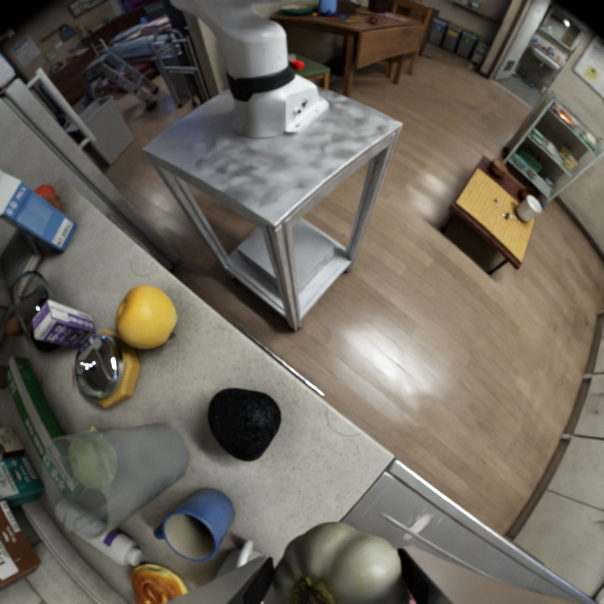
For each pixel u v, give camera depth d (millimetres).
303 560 66
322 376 1191
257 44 207
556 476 949
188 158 412
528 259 1236
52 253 389
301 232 1006
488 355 1179
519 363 1167
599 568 338
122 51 1288
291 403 342
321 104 413
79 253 383
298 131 404
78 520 280
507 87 1548
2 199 192
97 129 1066
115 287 369
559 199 1255
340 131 409
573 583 411
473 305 1210
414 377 1179
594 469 706
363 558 58
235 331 354
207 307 360
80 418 346
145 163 1394
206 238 853
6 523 181
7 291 348
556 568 559
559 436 1103
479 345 1186
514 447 1115
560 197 1234
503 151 1354
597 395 920
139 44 1187
